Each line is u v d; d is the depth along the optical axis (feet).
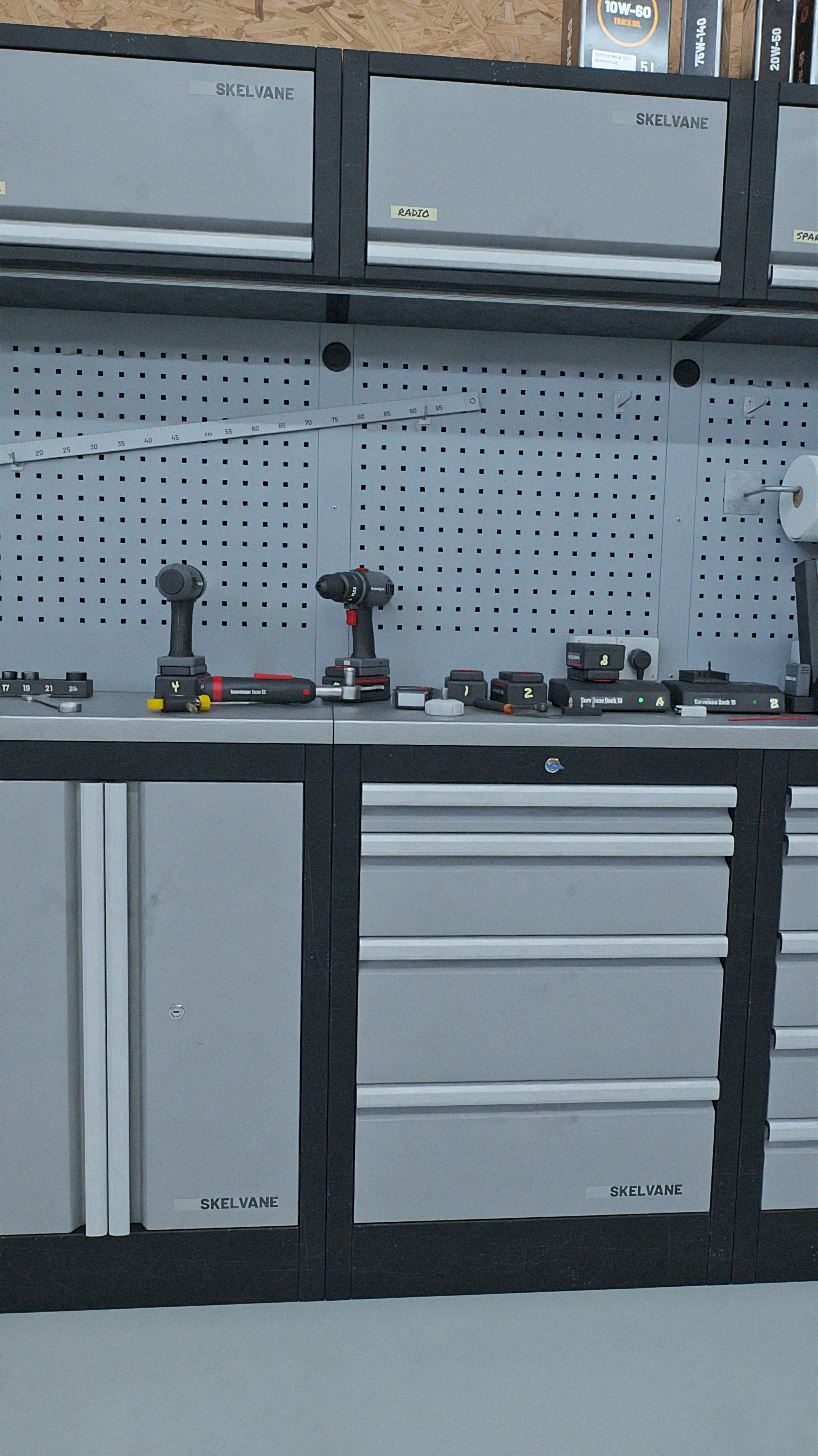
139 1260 5.022
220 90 5.011
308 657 6.170
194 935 4.865
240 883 4.857
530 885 4.991
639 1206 5.235
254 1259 5.077
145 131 5.002
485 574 6.213
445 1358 4.763
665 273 5.277
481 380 6.081
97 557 5.991
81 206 5.013
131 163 5.012
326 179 5.098
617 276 5.272
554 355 6.104
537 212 5.216
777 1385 4.643
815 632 5.722
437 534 6.159
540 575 6.244
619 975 5.085
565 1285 5.249
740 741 4.994
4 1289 4.975
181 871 4.825
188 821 4.801
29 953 4.802
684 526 6.287
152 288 5.404
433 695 5.452
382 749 4.848
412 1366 4.707
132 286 5.378
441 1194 5.128
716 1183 5.261
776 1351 4.859
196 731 4.745
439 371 6.053
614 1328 4.991
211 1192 5.015
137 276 5.178
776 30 5.405
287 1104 5.001
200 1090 4.952
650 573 6.402
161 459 6.054
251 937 4.891
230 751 4.783
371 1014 4.989
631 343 6.138
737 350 6.202
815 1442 4.325
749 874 5.089
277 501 6.050
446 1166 5.114
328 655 6.174
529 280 5.244
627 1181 5.214
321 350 5.972
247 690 5.381
